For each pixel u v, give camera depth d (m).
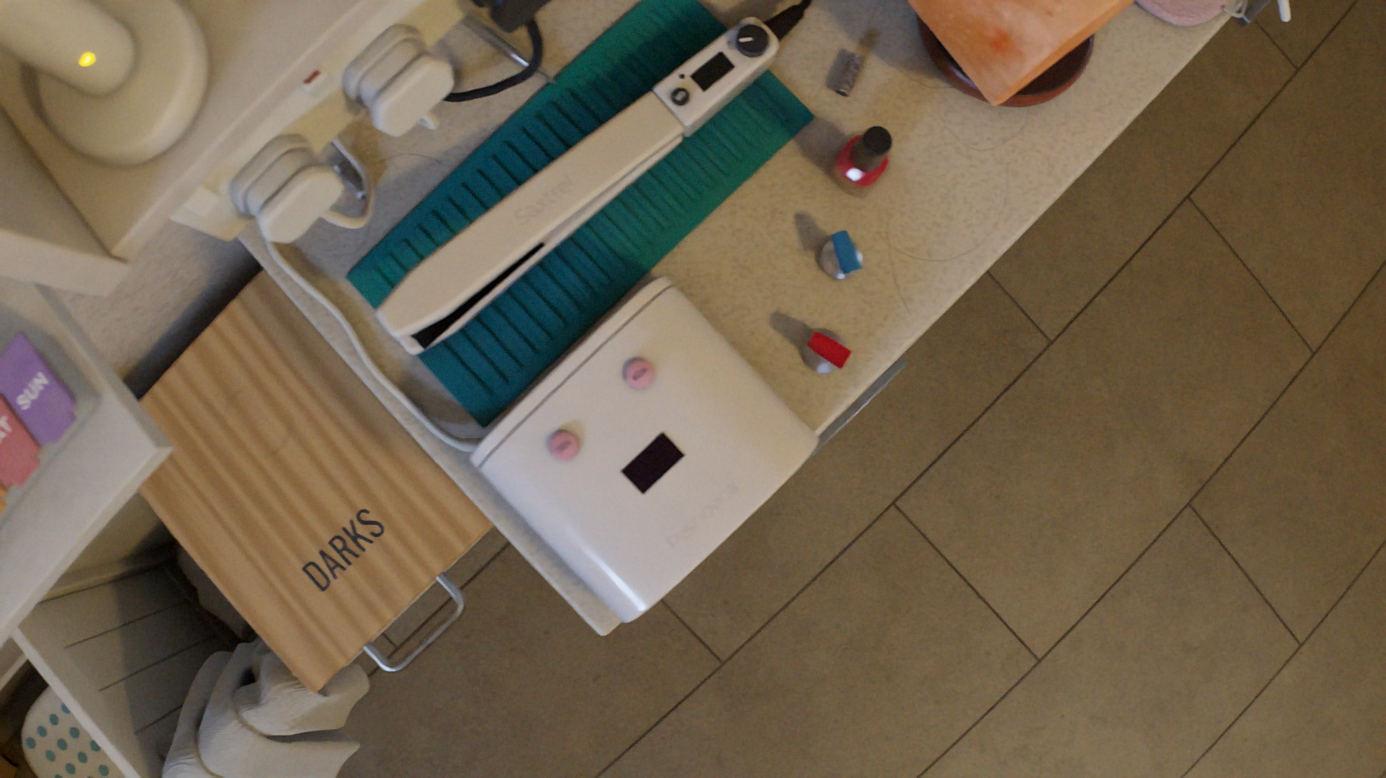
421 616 1.463
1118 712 1.458
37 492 0.431
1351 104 1.486
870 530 1.467
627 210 0.671
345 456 0.932
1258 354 1.474
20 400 0.407
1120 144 1.483
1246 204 1.480
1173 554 1.465
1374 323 1.475
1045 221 1.480
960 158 0.676
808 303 0.674
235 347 0.935
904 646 1.462
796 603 1.464
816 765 1.457
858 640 1.462
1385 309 1.476
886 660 1.461
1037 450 1.470
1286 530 1.466
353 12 0.367
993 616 1.463
